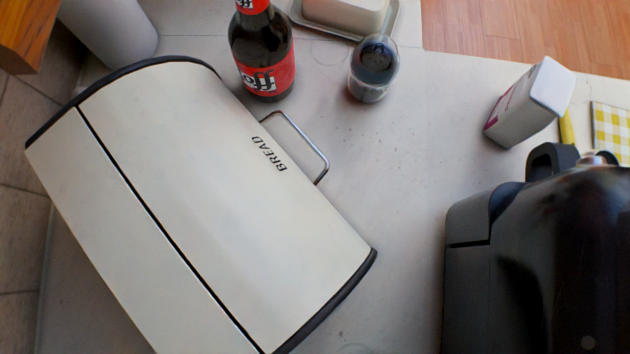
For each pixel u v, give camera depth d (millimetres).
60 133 390
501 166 573
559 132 586
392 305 532
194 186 390
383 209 559
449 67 607
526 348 287
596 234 250
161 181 385
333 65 606
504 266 344
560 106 437
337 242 435
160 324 351
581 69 1612
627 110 591
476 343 389
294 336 353
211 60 608
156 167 389
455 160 575
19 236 481
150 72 437
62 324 521
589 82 606
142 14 551
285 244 394
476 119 589
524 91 467
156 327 350
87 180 379
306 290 377
